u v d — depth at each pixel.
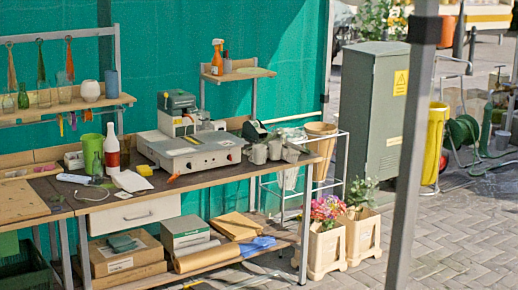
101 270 3.168
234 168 3.340
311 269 3.943
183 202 4.260
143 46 3.740
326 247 3.950
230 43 4.100
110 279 3.207
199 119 3.533
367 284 3.889
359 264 4.146
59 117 3.195
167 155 3.141
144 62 3.775
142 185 3.028
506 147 6.640
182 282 3.856
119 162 3.191
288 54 4.434
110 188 3.012
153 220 3.023
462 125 6.132
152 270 3.347
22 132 3.430
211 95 4.152
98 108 3.695
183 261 3.365
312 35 4.501
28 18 3.267
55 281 3.237
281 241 3.808
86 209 2.778
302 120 4.686
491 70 11.302
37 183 3.034
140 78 3.794
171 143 3.329
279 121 4.561
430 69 1.448
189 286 3.616
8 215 2.618
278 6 4.245
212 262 3.473
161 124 3.518
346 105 4.774
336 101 8.514
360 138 4.701
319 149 4.225
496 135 6.635
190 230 3.567
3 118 2.910
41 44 3.055
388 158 4.828
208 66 3.748
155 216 3.024
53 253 3.435
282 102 4.526
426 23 1.383
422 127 1.490
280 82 4.472
